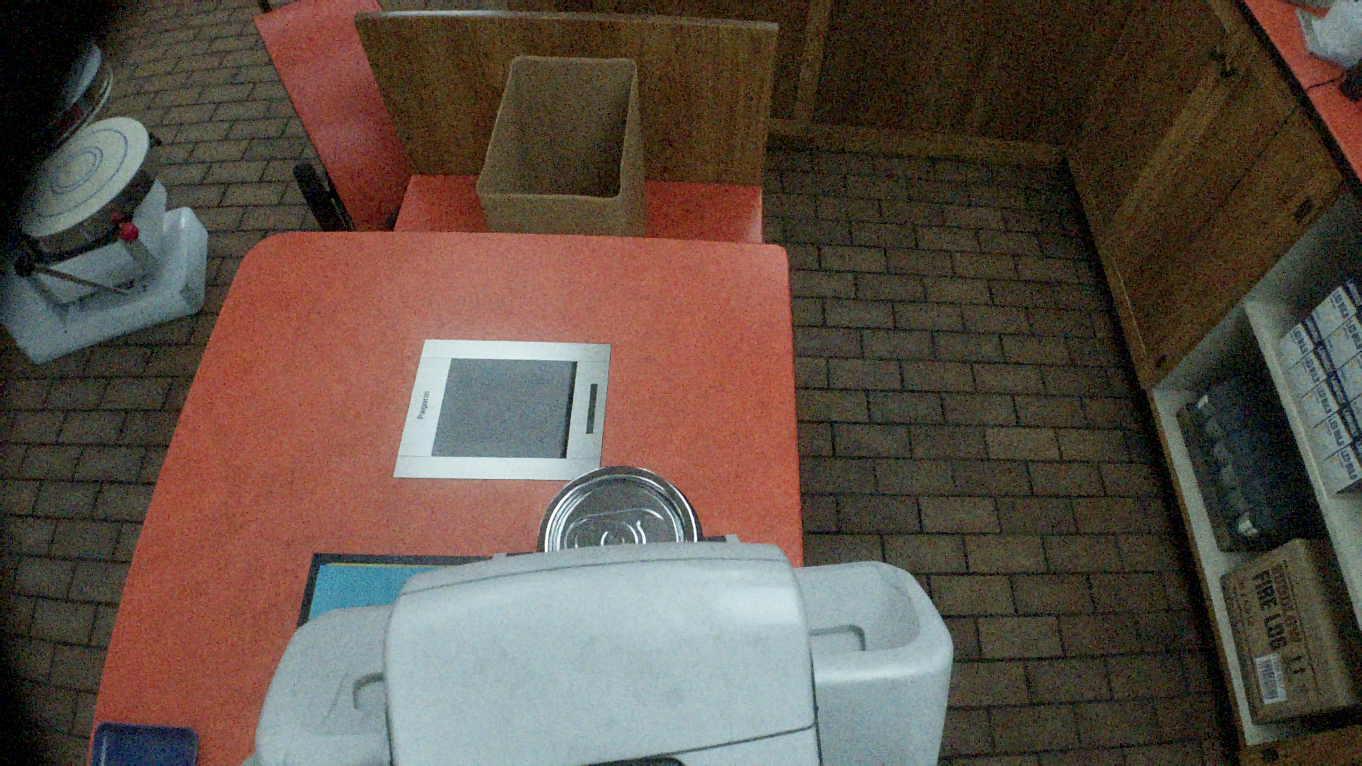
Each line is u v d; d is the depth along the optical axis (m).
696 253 0.831
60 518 1.470
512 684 0.098
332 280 0.761
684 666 0.104
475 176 1.250
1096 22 1.892
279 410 0.684
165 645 0.569
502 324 0.758
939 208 2.215
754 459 0.717
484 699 0.098
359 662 0.189
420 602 0.100
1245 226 1.449
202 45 2.274
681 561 0.110
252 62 2.241
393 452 0.678
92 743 0.521
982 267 2.120
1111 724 1.544
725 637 0.105
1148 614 1.673
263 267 0.760
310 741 0.160
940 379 1.917
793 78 1.932
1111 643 1.631
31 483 1.494
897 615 0.216
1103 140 2.017
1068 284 2.130
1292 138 1.295
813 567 0.248
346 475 0.662
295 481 0.653
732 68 1.095
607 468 0.274
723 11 1.753
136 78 2.177
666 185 1.286
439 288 0.771
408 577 0.623
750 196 1.295
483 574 0.105
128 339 1.705
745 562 0.112
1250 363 1.726
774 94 1.979
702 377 0.755
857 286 2.033
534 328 0.760
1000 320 2.034
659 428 0.721
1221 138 1.511
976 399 1.900
